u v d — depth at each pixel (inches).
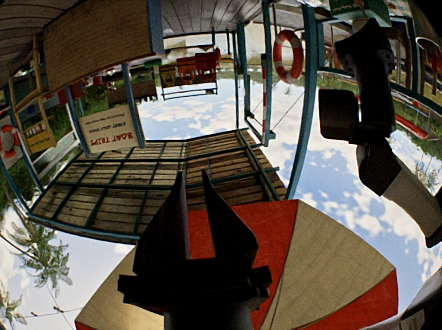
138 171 137.79
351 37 5.01
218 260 2.80
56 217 82.51
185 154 165.47
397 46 26.05
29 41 22.93
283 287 33.55
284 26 86.24
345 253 31.39
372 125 5.20
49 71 33.93
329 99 6.46
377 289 18.57
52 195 99.20
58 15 21.99
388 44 2.97
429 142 501.66
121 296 27.98
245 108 129.54
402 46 24.34
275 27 55.73
